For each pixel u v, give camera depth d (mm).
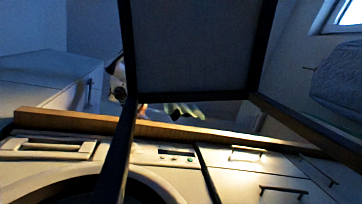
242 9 481
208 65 518
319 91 1649
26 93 832
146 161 603
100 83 1781
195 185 567
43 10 1559
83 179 457
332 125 1390
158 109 2469
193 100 520
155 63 491
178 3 451
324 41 1841
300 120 374
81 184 453
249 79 541
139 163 590
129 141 289
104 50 2104
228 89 555
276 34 2377
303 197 628
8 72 995
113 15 2002
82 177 457
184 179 578
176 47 485
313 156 924
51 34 1712
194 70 516
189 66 509
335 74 1567
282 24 2345
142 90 511
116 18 2015
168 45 480
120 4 410
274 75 2352
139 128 720
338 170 862
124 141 287
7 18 1218
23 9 1341
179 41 481
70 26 1981
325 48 1817
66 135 642
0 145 565
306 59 1974
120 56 1143
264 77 2522
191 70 514
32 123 648
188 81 524
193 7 459
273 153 850
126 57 449
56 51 1642
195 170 629
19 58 1235
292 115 395
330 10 1980
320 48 1861
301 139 1317
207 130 804
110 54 2128
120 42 2101
